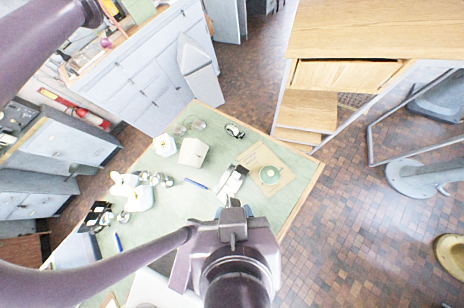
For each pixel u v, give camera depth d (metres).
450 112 1.010
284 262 0.942
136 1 0.956
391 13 0.418
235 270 0.089
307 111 0.897
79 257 0.434
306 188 0.374
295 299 0.843
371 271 0.805
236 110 1.673
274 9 2.574
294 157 0.419
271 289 0.093
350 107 1.304
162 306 0.201
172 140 0.551
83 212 1.609
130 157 1.802
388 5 0.439
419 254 0.775
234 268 0.091
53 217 1.709
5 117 1.039
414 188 0.890
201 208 0.425
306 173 0.391
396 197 0.928
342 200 1.010
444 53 0.326
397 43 0.360
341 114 1.305
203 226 0.145
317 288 0.839
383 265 0.802
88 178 1.848
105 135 1.825
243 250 0.098
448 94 0.952
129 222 0.468
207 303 0.073
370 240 0.870
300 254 0.939
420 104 1.107
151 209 0.468
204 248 0.111
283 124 0.909
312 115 0.875
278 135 1.111
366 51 0.391
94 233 0.436
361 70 0.443
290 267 0.922
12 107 1.035
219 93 1.582
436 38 0.335
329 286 0.828
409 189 0.901
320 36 0.454
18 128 1.129
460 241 0.725
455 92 0.919
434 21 0.361
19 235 1.356
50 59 1.171
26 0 0.944
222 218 0.125
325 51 0.431
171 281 0.214
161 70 1.324
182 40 1.055
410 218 0.859
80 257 0.433
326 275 0.855
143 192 0.453
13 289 0.053
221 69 2.127
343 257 0.871
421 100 1.104
